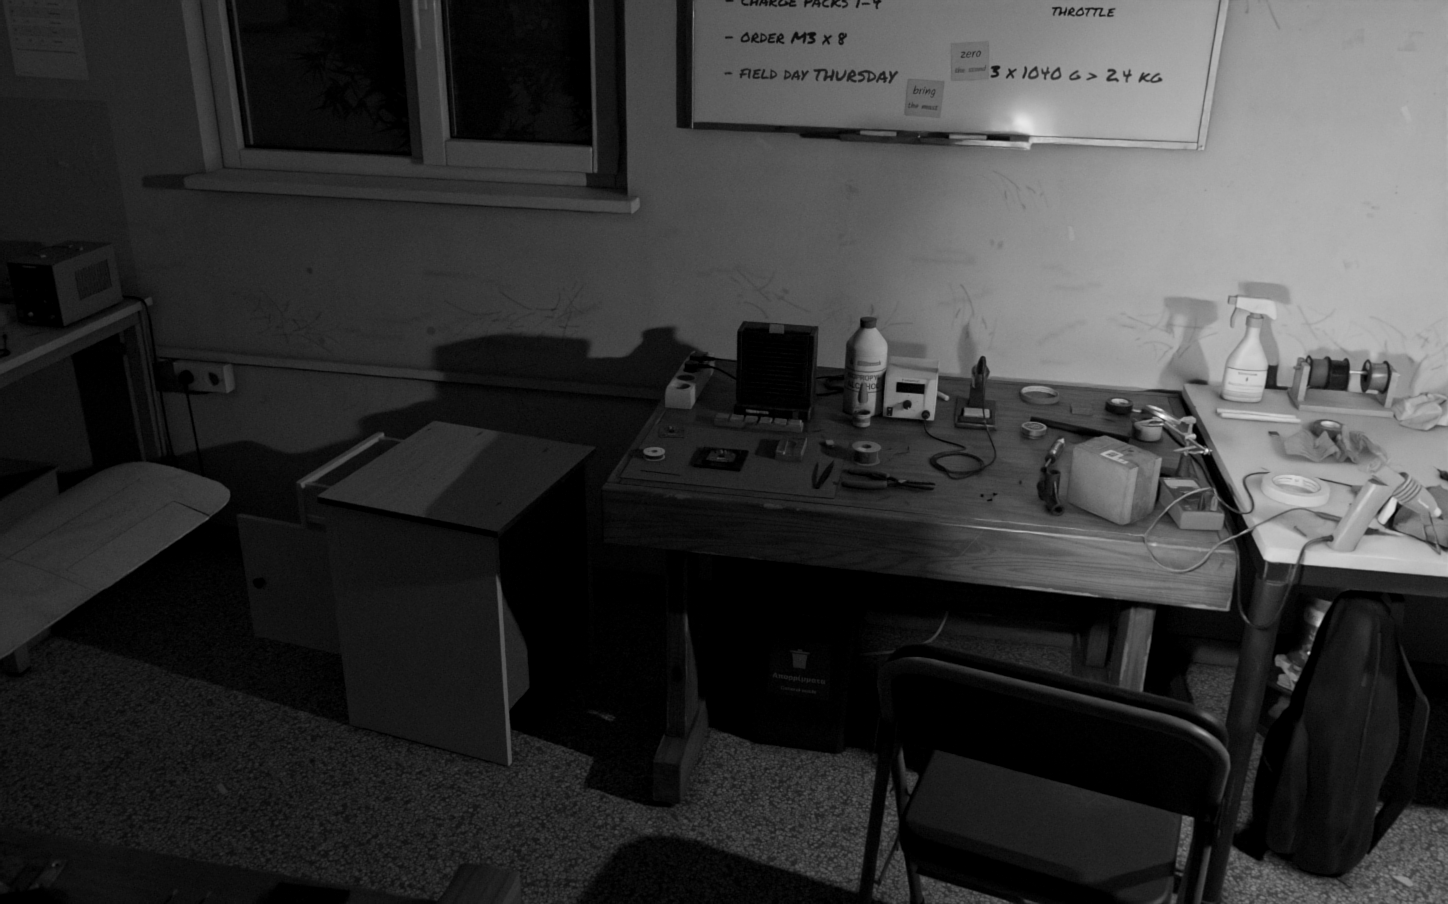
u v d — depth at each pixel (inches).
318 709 111.78
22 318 118.96
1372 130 99.46
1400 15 96.05
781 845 95.86
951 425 100.76
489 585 97.95
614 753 106.23
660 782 98.63
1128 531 83.55
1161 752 60.98
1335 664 88.01
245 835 96.46
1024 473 92.15
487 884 50.29
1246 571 115.56
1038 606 111.01
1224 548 81.39
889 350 114.90
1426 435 96.46
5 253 131.64
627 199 113.29
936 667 62.83
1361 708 87.00
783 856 94.74
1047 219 107.45
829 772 104.08
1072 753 64.35
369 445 113.20
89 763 104.46
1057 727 62.94
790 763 105.15
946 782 74.38
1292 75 99.20
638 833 96.99
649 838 96.48
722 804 100.23
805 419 100.73
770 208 112.28
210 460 136.07
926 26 103.15
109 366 134.25
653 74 110.00
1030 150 105.61
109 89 121.87
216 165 124.59
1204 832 62.81
